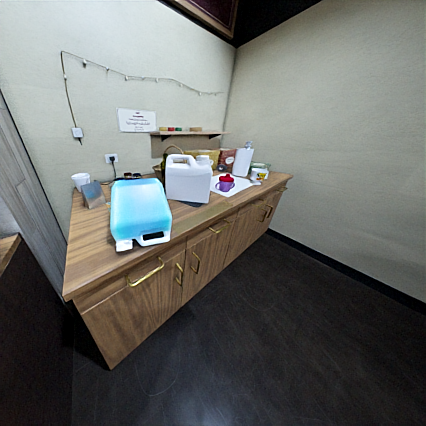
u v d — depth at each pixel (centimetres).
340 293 80.0
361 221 80.7
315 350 59.2
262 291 81.7
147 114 92.6
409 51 59.6
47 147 69.9
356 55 70.4
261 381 52.0
